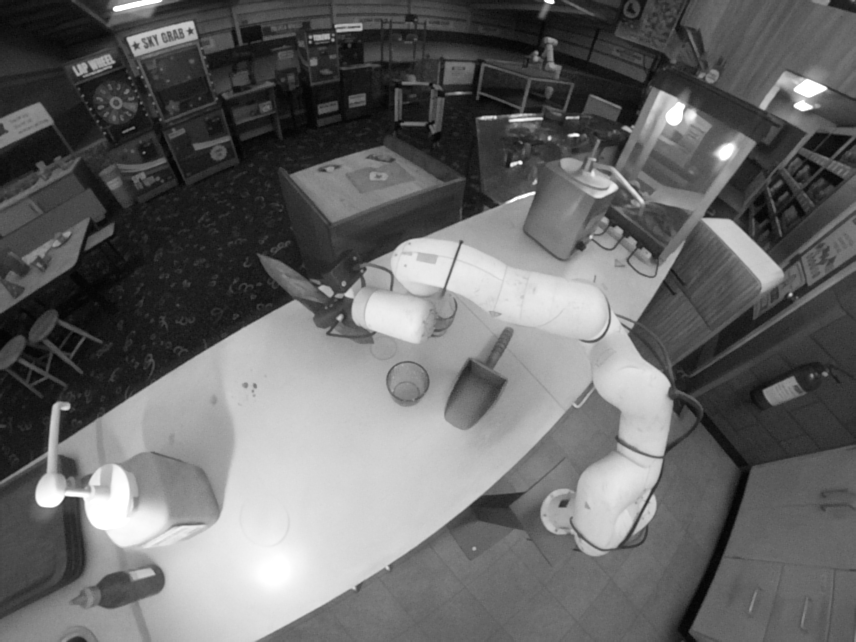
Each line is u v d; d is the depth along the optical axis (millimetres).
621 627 887
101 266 2142
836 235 867
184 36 1755
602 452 1474
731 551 916
